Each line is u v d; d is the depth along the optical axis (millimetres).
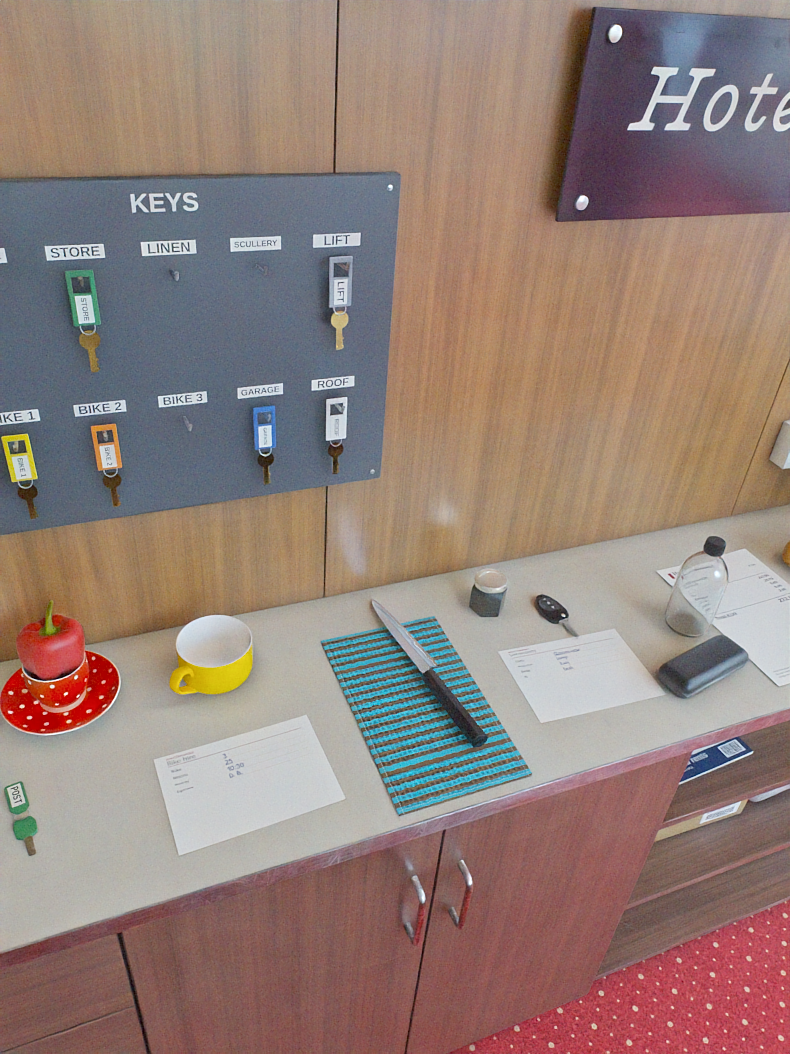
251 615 1293
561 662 1255
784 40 1041
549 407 1285
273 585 1282
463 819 1041
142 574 1178
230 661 1200
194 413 1047
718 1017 1707
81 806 994
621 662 1263
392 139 958
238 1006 1124
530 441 1311
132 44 811
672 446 1443
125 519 1116
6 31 769
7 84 792
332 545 1281
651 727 1160
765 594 1427
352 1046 1347
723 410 1439
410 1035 1413
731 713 1193
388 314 1069
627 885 1392
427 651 1251
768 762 1470
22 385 946
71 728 1061
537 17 941
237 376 1039
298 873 969
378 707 1152
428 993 1339
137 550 1152
